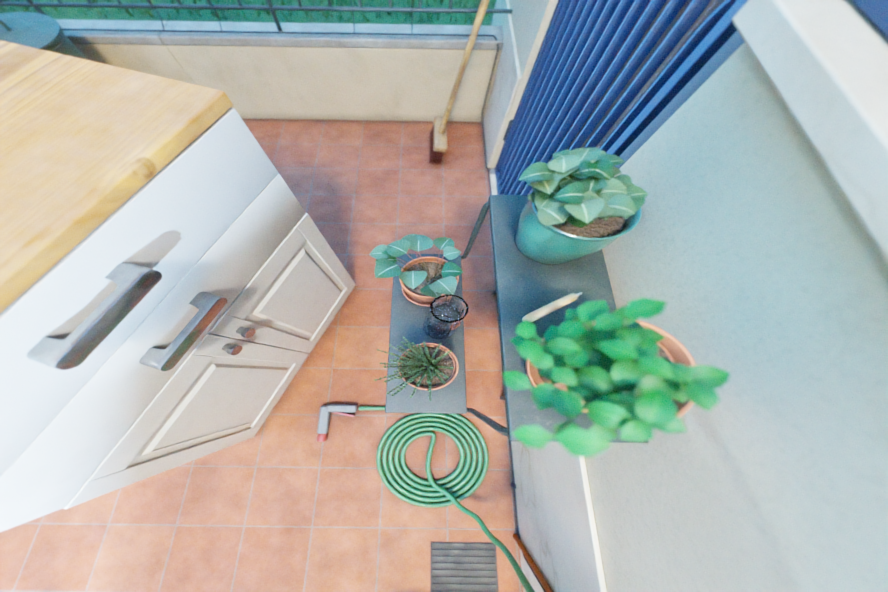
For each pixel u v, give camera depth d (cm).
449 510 84.5
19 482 34.9
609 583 45.8
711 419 30.7
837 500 21.4
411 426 91.4
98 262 31.7
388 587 78.1
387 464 87.9
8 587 77.6
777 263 25.3
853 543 20.6
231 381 65.4
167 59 116.4
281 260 61.1
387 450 89.0
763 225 26.4
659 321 37.5
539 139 83.0
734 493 28.3
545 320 41.9
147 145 31.9
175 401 52.2
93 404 38.7
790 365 24.3
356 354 101.0
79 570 79.0
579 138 61.7
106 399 40.1
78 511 83.9
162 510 84.1
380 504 85.0
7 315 27.1
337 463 88.7
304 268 71.0
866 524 20.0
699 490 31.8
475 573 79.1
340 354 100.9
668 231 36.5
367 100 132.7
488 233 119.5
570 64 66.9
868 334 20.1
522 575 59.5
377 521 83.4
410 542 81.7
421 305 68.1
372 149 136.1
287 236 59.5
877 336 19.7
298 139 138.2
